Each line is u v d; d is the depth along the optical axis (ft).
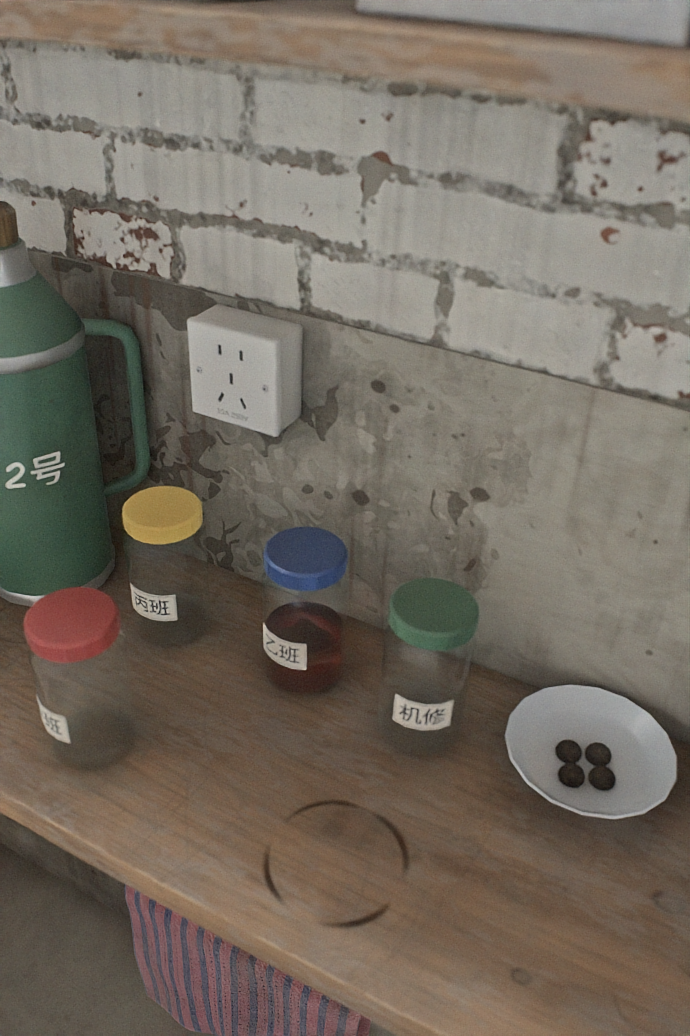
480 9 1.323
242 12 1.367
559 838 2.203
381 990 1.870
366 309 2.295
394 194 2.098
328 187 2.171
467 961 1.931
